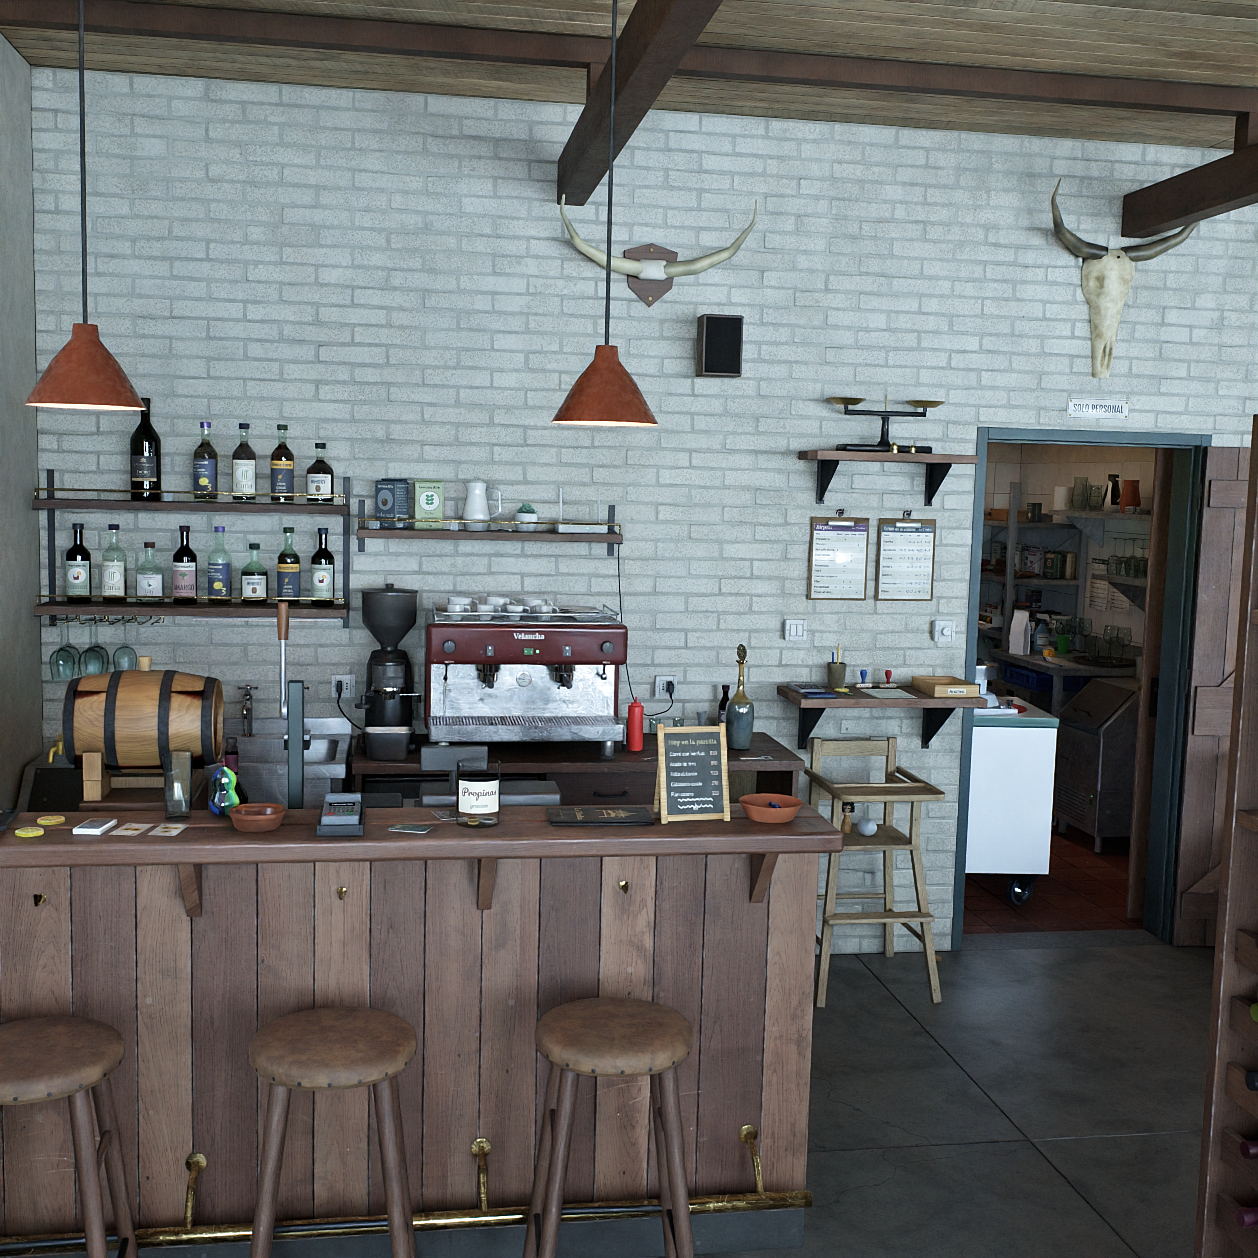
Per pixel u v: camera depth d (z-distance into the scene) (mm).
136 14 4033
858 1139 3975
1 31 4355
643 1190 3318
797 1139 3368
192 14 4057
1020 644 8087
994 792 6140
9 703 4541
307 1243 3204
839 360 5278
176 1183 3137
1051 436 5445
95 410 4872
